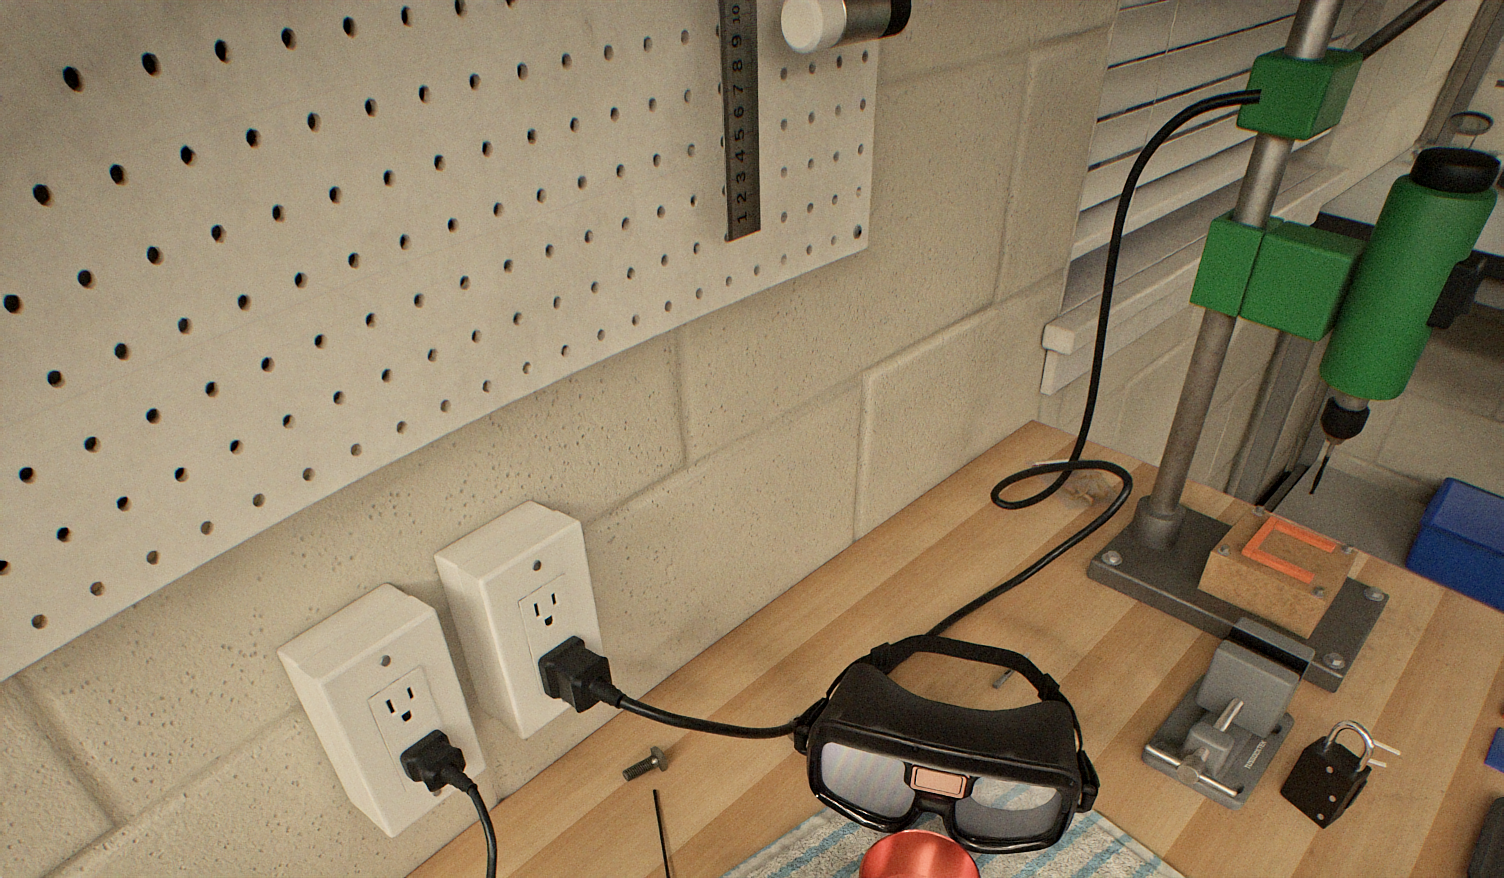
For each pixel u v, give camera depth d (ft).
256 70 0.944
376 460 1.346
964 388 2.744
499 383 1.438
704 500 2.114
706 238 1.587
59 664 1.200
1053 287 2.832
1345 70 1.684
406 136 1.106
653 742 2.228
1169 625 2.488
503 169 1.231
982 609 2.526
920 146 1.987
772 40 1.441
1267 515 2.506
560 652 1.761
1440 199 1.629
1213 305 2.046
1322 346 6.546
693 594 2.274
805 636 2.459
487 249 1.286
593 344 1.537
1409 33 4.339
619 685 2.240
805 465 2.340
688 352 1.824
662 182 1.447
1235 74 4.277
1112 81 2.598
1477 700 2.313
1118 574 2.536
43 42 0.808
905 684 2.340
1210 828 2.046
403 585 1.605
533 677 1.782
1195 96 3.037
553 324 1.452
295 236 1.075
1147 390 3.999
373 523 1.489
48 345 0.937
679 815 2.088
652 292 1.568
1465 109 5.419
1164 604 2.498
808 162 1.680
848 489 2.555
